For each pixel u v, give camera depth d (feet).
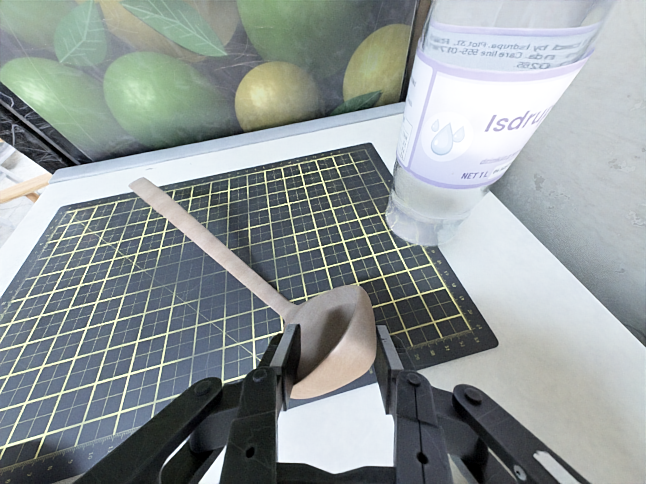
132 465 0.178
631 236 0.709
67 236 0.871
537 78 0.307
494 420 0.216
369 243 0.751
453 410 0.244
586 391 0.497
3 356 0.628
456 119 0.373
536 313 0.594
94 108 1.028
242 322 0.630
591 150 0.751
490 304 0.616
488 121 0.358
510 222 0.766
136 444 0.193
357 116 1.237
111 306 0.689
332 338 0.460
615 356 0.529
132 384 0.563
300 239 0.781
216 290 0.693
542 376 0.517
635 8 0.603
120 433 0.509
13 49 0.840
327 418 0.501
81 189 1.047
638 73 0.621
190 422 0.215
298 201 0.889
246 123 1.231
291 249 0.760
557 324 0.576
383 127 1.163
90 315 0.677
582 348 0.543
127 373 0.578
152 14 0.846
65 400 0.555
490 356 0.546
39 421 0.535
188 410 0.225
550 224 0.931
